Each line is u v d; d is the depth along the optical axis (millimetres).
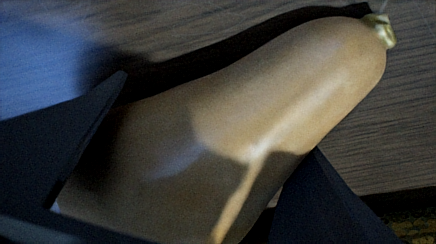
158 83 171
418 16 157
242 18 151
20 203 74
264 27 155
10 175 79
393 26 160
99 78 166
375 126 203
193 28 153
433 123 206
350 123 200
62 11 143
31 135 93
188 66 166
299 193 151
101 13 145
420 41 166
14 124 94
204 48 160
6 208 72
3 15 142
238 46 161
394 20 157
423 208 265
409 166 232
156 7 145
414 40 165
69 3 141
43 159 88
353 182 239
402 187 248
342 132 205
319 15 153
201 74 170
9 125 93
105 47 156
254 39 159
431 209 263
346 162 224
